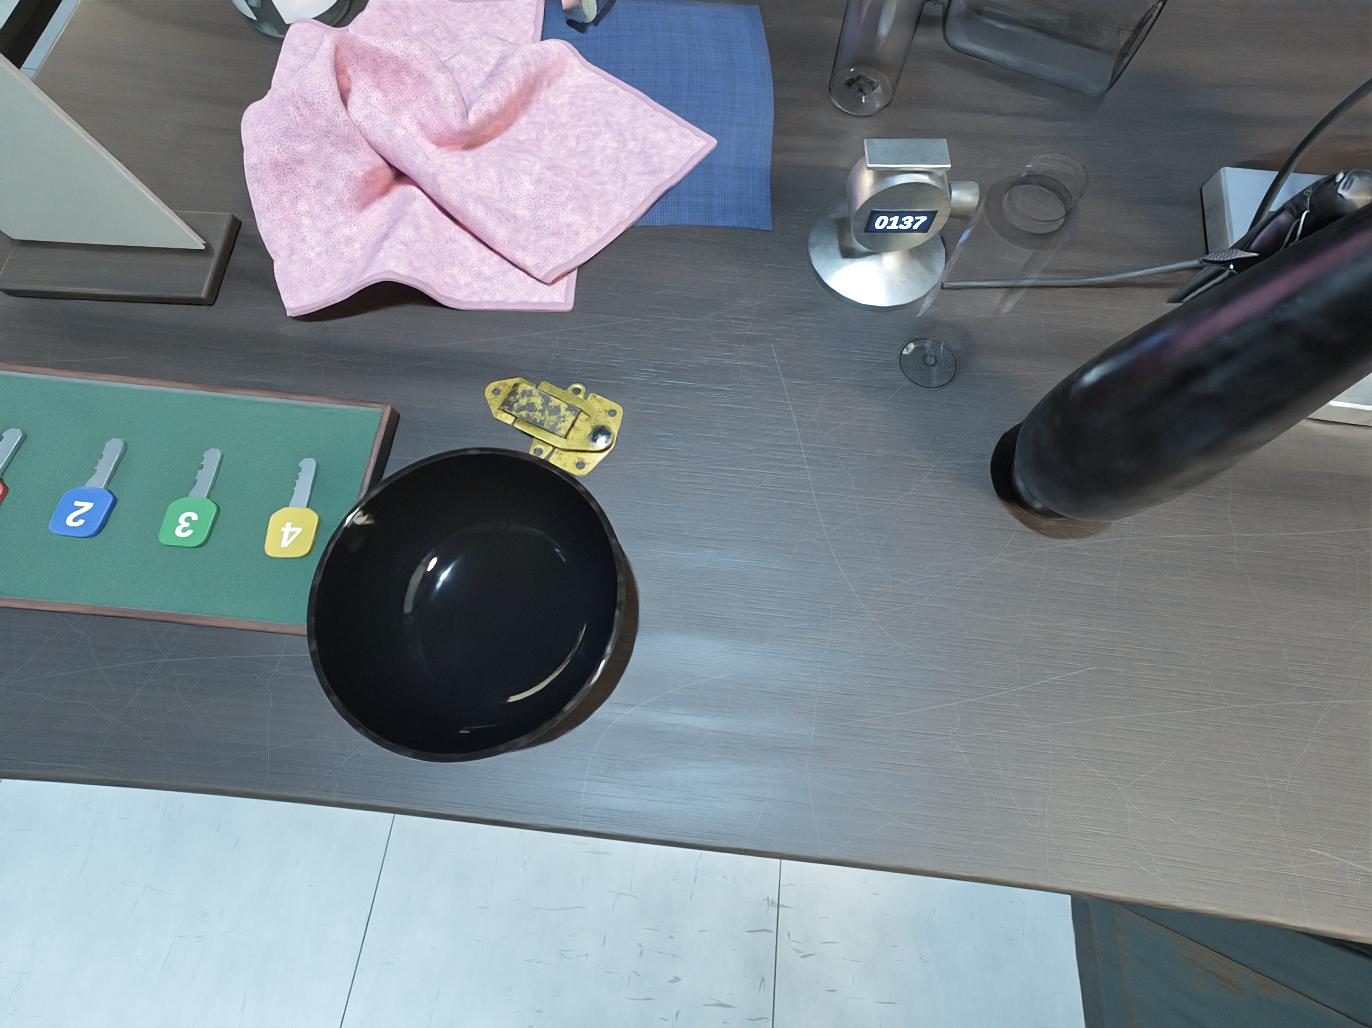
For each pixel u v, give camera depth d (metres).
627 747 0.278
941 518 0.314
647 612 0.298
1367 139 0.397
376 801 0.270
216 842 0.953
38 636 0.293
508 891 0.931
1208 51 0.424
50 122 0.282
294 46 0.403
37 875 0.941
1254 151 0.395
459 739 0.238
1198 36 0.429
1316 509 0.316
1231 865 0.263
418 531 0.278
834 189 0.385
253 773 0.274
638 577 0.303
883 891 0.932
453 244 0.363
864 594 0.301
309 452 0.319
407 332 0.349
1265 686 0.287
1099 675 0.288
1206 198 0.378
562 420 0.324
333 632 0.241
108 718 0.281
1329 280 0.165
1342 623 0.297
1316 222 0.185
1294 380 0.182
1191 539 0.311
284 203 0.354
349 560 0.252
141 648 0.291
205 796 0.974
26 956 0.910
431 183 0.346
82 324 0.350
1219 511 0.315
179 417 0.326
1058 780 0.273
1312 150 0.395
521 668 0.274
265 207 0.349
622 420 0.331
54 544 0.303
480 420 0.331
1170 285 0.362
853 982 0.894
